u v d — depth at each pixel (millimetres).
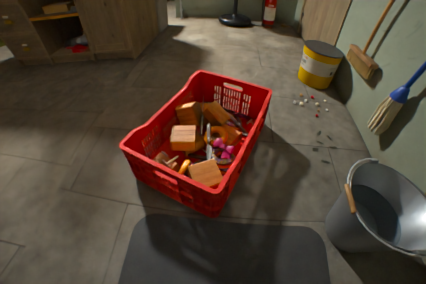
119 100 1213
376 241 440
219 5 2328
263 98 957
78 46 1625
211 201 611
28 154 917
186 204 752
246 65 1508
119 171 863
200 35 1966
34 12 1374
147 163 667
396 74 753
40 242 625
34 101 1258
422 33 638
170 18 2484
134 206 755
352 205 468
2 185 783
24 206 719
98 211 731
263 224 709
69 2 1415
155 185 804
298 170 867
